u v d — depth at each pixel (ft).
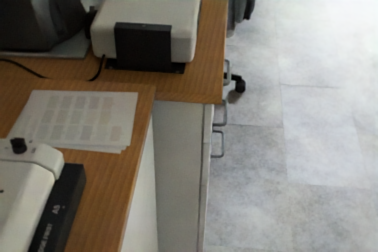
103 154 2.850
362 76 7.706
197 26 3.761
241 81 7.327
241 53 8.162
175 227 4.634
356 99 7.281
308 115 7.006
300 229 5.549
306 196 5.904
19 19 3.620
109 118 3.067
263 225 5.586
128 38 3.514
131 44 3.546
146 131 3.049
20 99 3.219
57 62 3.758
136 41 3.524
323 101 7.242
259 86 7.500
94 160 2.814
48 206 2.391
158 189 4.286
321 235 5.492
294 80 7.618
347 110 7.093
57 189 2.470
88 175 2.729
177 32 3.491
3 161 2.430
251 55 8.121
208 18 4.263
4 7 3.561
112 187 2.665
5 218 2.173
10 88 3.304
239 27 8.775
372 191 5.971
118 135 2.953
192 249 4.849
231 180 6.085
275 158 6.370
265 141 6.604
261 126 6.829
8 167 2.398
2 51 3.802
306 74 7.737
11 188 2.300
